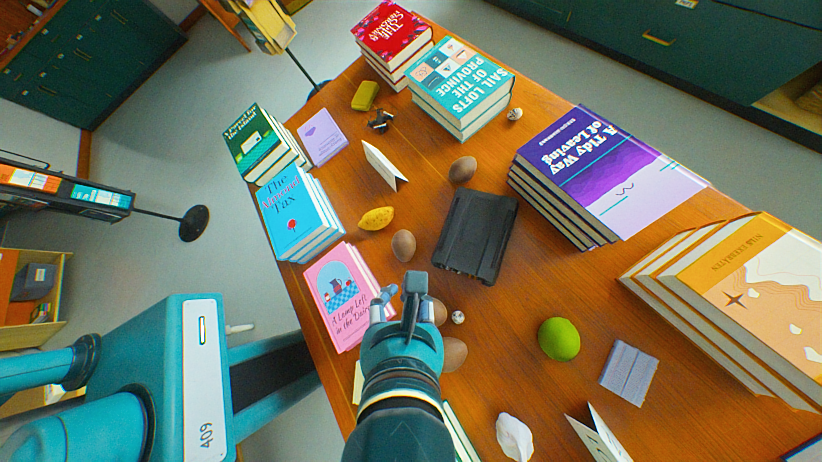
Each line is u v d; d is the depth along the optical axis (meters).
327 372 0.477
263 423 0.522
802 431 0.271
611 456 0.276
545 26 1.418
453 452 0.105
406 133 0.591
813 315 0.221
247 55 2.602
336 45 2.099
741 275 0.244
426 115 0.587
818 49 0.715
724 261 0.251
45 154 2.833
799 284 0.229
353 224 0.562
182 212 2.122
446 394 0.398
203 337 0.337
